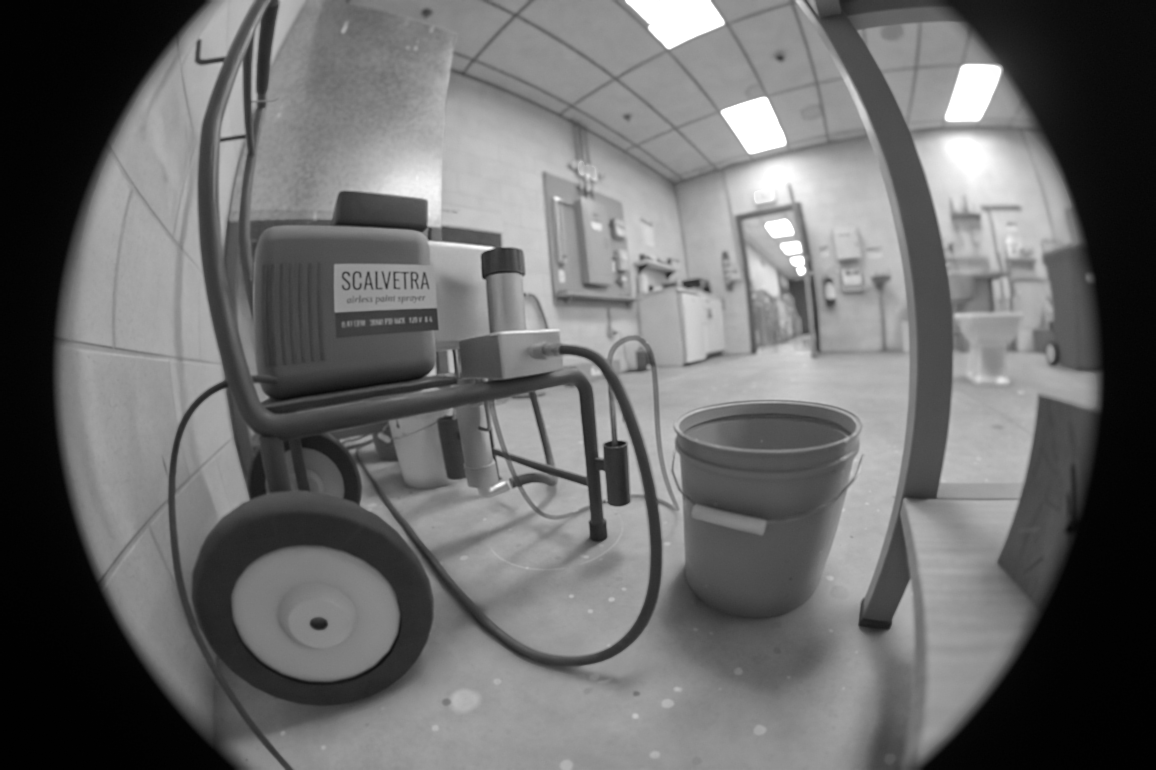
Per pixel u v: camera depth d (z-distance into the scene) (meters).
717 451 0.303
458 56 1.838
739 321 4.486
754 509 0.280
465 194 2.237
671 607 0.345
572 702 0.218
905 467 0.207
